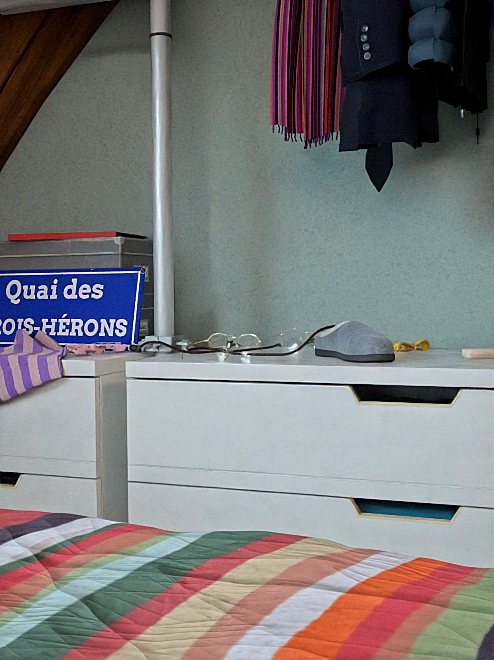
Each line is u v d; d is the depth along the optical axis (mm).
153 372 1708
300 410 1609
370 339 1647
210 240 2249
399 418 1547
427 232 2059
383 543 1566
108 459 1807
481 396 1497
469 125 2016
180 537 630
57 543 614
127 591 517
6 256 2207
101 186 2350
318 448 1601
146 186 2304
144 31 2288
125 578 541
